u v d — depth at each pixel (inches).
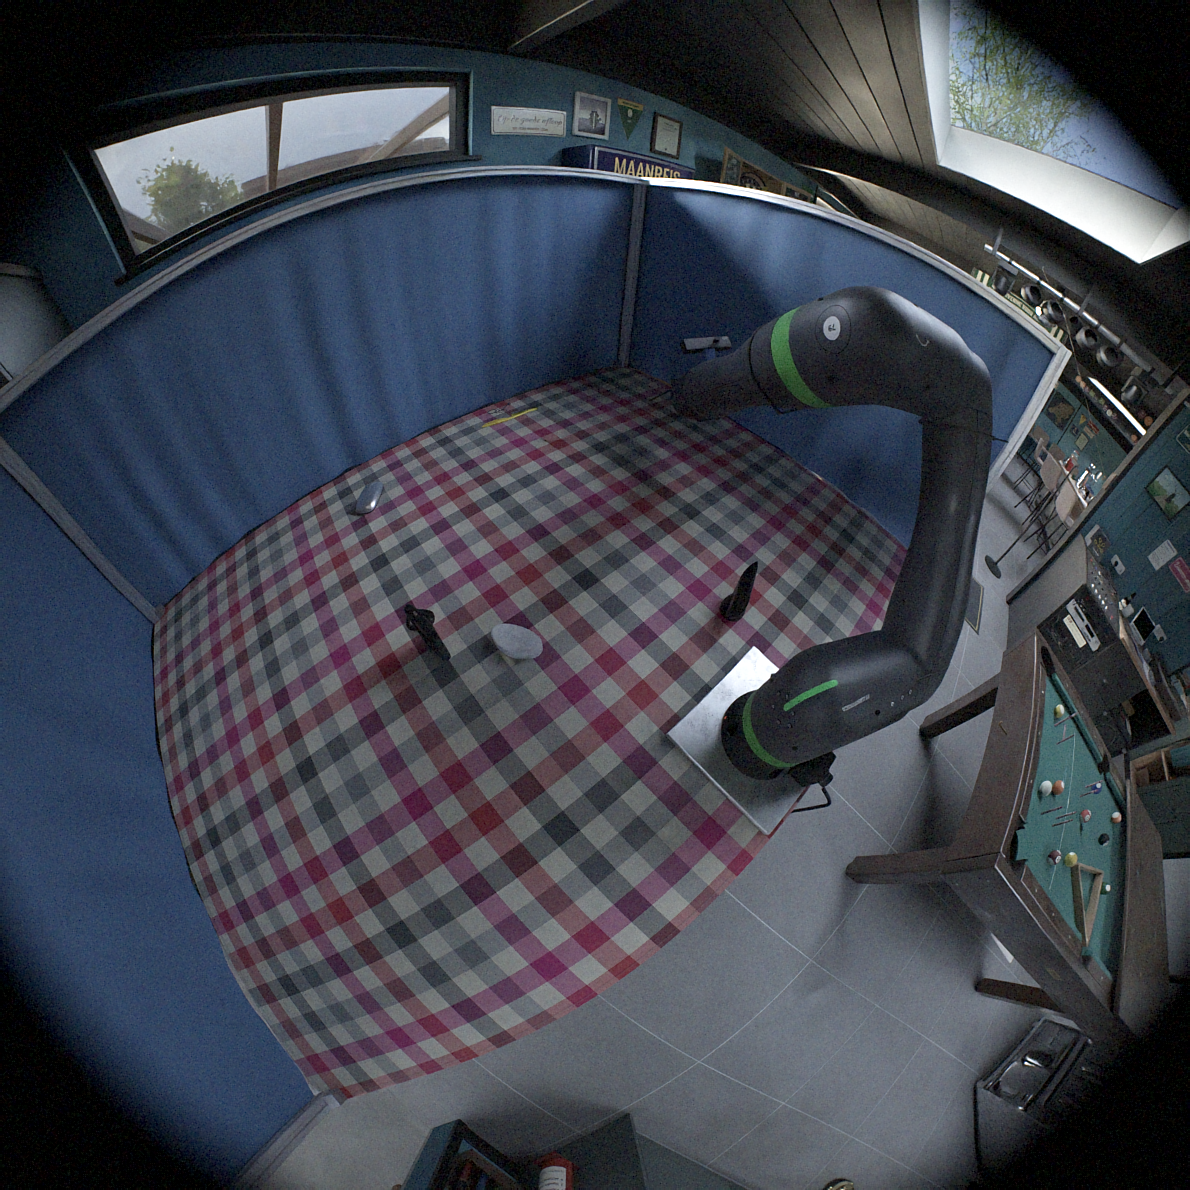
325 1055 6.64
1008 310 10.92
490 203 23.61
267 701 21.63
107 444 11.07
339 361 27.24
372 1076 6.66
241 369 19.99
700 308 37.87
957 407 9.57
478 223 25.12
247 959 9.53
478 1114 14.88
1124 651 25.49
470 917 15.97
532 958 14.84
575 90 21.47
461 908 16.23
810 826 46.11
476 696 23.77
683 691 24.74
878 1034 19.43
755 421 42.72
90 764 7.20
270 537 30.61
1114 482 26.17
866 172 35.38
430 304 29.54
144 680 18.31
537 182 23.84
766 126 35.48
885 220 78.12
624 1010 30.51
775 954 34.59
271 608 26.09
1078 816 14.31
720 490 36.51
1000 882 13.77
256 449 26.34
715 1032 27.05
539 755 21.95
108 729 10.70
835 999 27.21
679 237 32.60
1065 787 17.48
